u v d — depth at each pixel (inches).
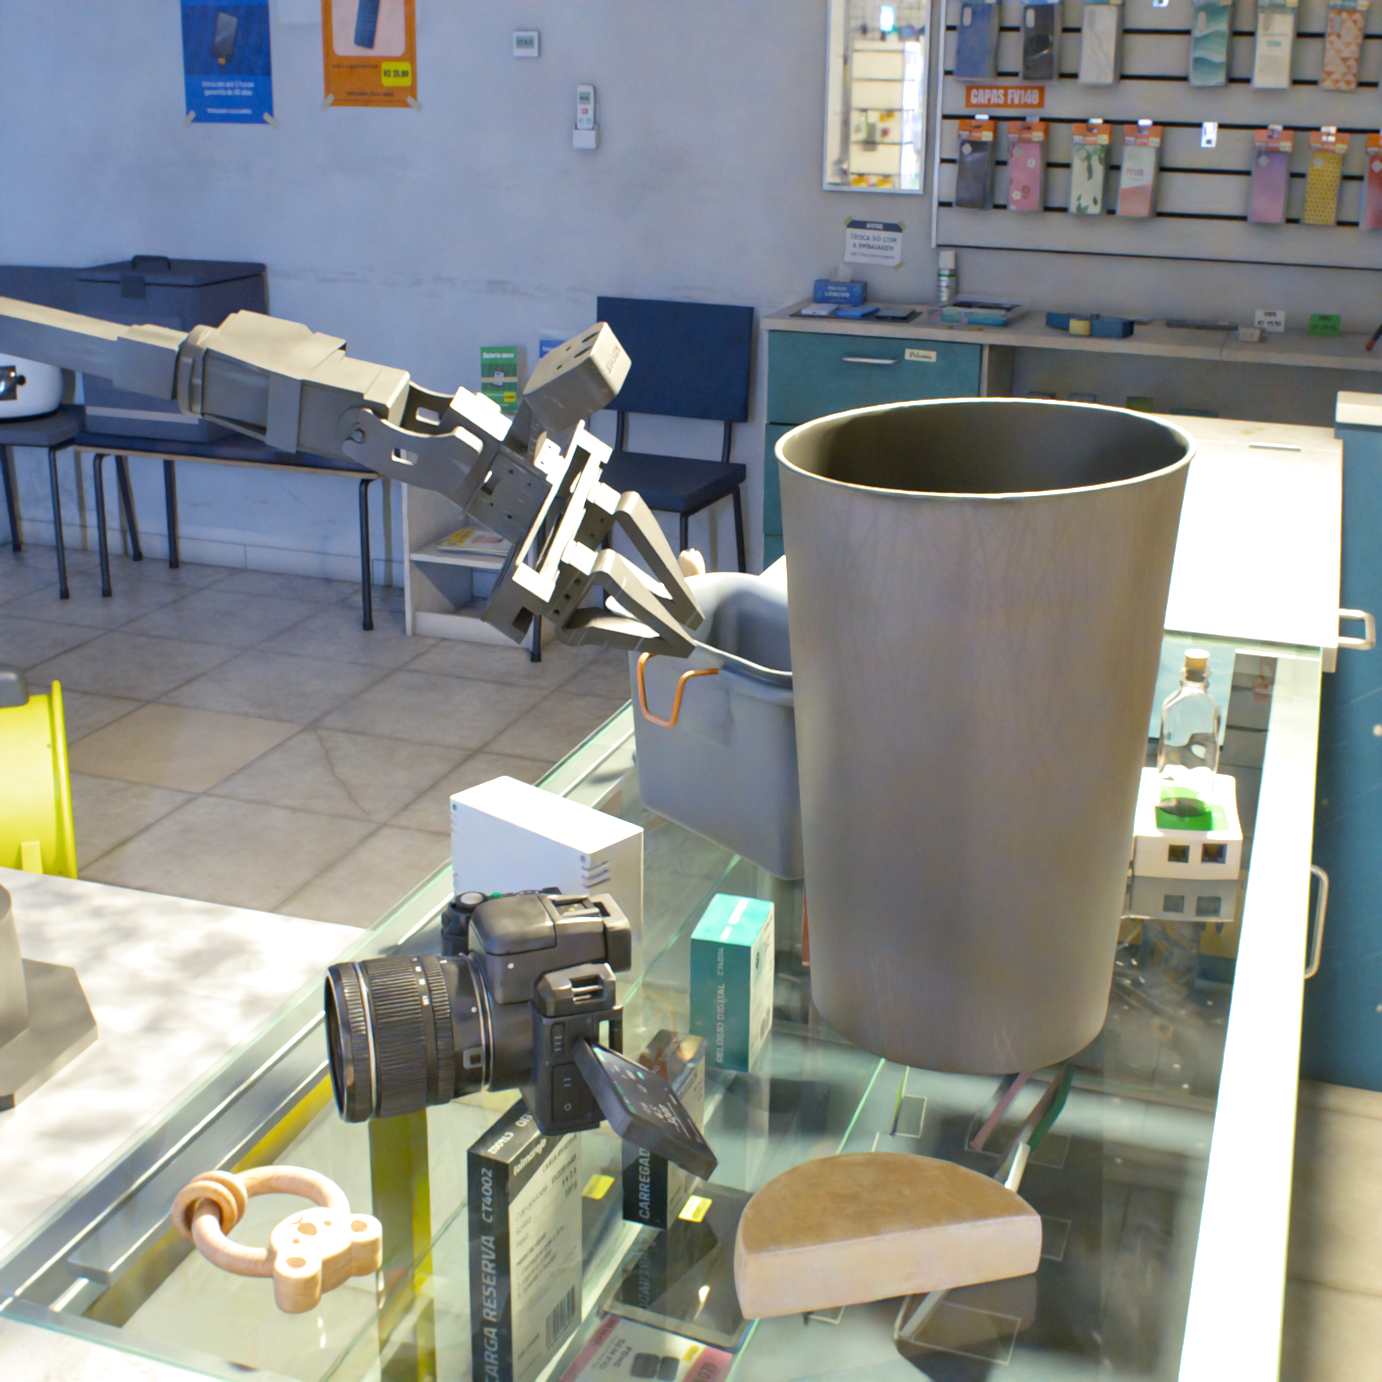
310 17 201.31
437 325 205.76
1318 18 166.91
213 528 222.85
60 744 124.22
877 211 185.95
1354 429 102.84
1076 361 182.66
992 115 179.00
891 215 185.58
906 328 170.84
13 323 38.66
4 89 216.94
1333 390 175.13
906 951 36.89
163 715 173.02
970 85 178.92
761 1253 30.02
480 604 209.38
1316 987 111.87
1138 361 180.62
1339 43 165.23
